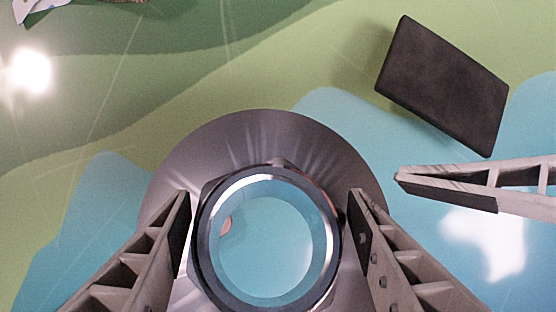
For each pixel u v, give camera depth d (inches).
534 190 12.71
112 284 3.38
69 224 11.97
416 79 11.26
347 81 12.80
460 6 13.29
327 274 4.48
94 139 12.30
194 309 5.36
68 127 12.30
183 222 4.79
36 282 11.68
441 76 11.31
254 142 6.18
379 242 3.89
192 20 12.81
